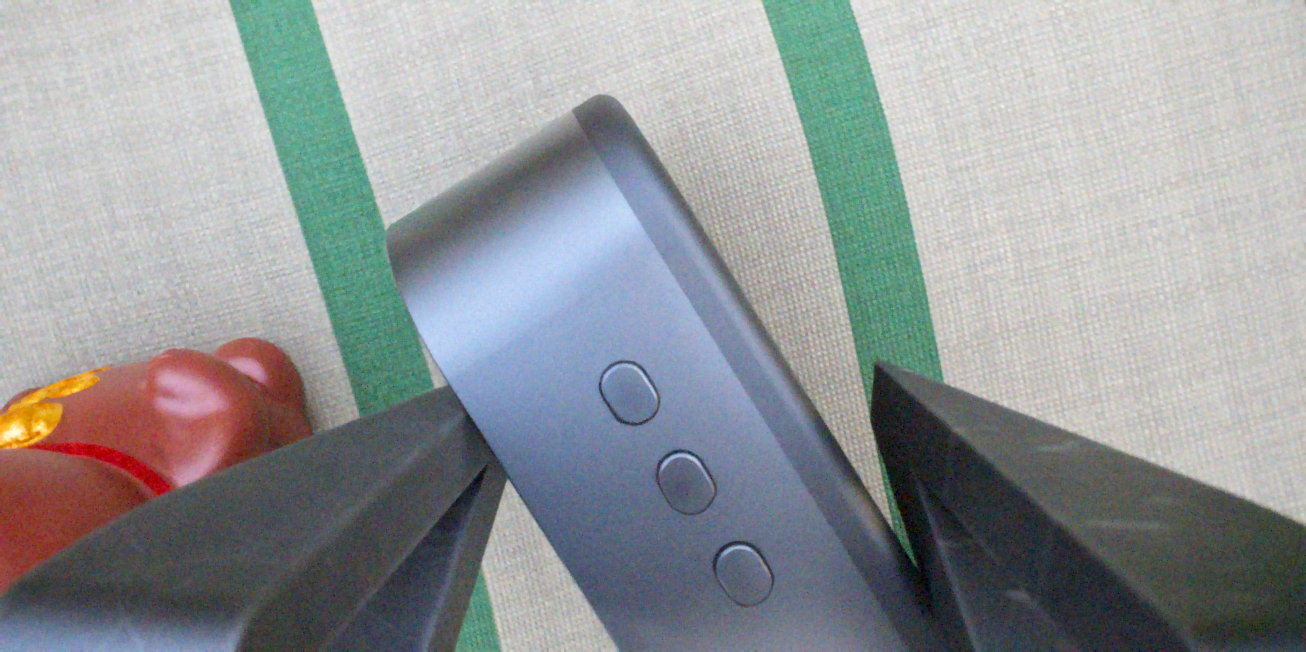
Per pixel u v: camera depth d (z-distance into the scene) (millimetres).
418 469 104
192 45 181
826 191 180
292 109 181
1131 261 176
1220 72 172
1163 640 69
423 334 119
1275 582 72
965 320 180
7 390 185
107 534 83
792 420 118
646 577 119
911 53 178
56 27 182
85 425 150
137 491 140
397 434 110
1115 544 80
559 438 118
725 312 117
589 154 122
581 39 180
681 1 179
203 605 73
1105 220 176
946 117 178
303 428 177
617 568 119
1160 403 177
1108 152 175
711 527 118
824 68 179
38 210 183
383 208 182
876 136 179
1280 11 173
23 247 184
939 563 116
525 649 185
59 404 154
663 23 179
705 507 117
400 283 122
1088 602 80
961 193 178
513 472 119
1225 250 174
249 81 181
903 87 178
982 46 176
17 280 184
